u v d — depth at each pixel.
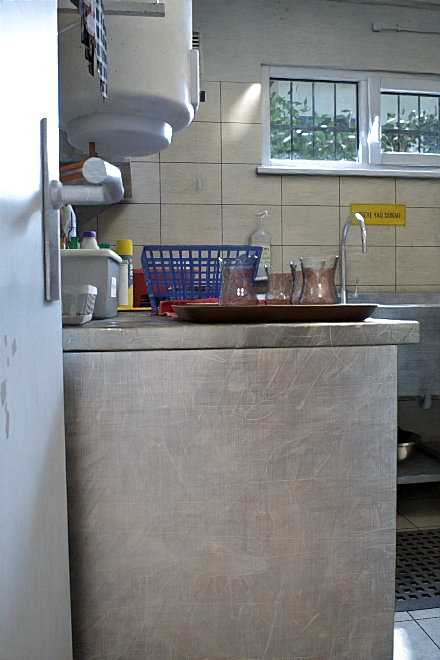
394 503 0.737
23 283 0.409
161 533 0.697
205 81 2.871
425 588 1.861
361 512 0.731
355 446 0.726
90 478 0.683
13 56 0.384
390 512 0.737
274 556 0.718
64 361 0.673
